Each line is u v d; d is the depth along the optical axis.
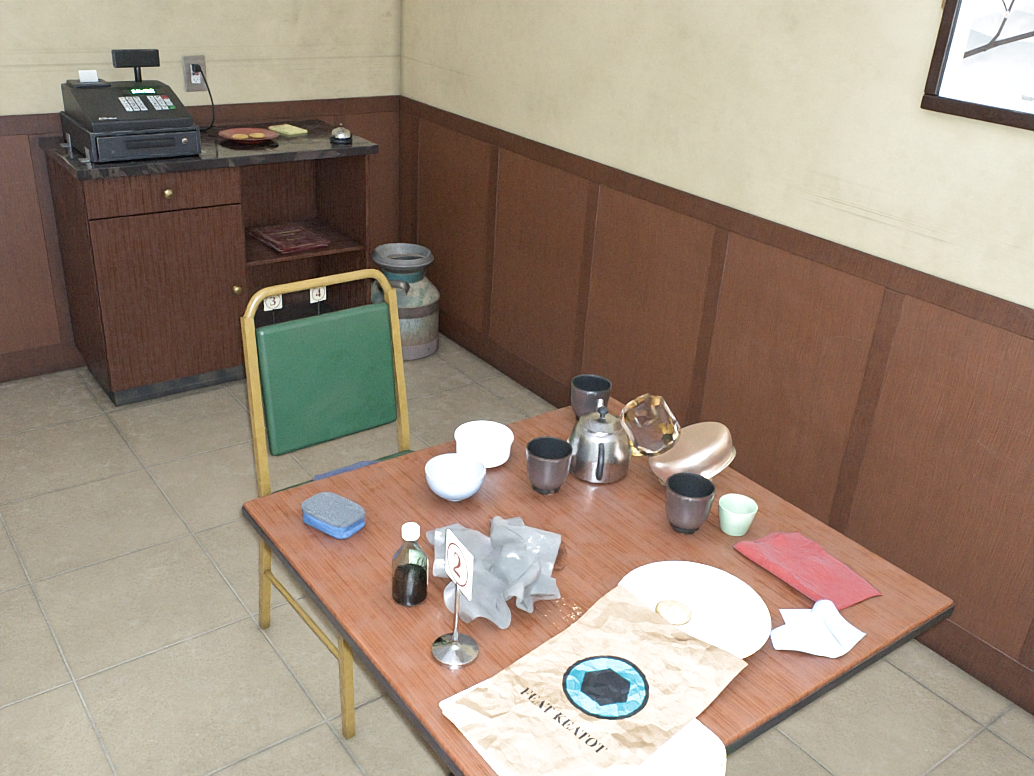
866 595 1.627
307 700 2.331
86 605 2.590
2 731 2.191
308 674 2.409
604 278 3.408
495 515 1.781
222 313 3.610
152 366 3.525
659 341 3.249
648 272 3.220
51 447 3.306
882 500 2.665
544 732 1.306
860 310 2.589
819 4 2.496
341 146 3.633
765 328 2.866
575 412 2.119
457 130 3.946
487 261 3.978
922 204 2.386
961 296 2.348
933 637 2.626
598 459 1.830
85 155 3.239
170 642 2.482
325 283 2.284
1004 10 2.121
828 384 2.726
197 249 3.455
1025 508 2.337
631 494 1.876
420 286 4.068
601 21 3.150
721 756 1.307
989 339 2.317
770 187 2.747
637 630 1.476
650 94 3.045
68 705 2.271
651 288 3.225
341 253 4.095
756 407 2.963
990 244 2.271
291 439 2.319
